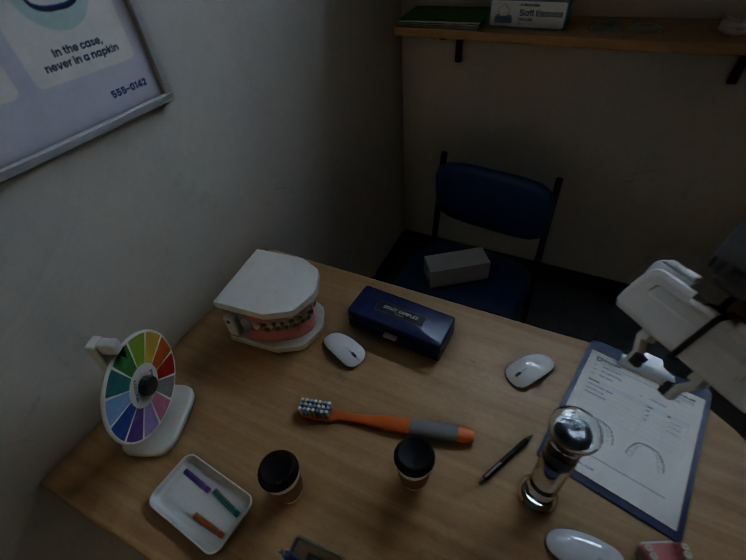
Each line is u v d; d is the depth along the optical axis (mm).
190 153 878
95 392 820
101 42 662
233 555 661
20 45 575
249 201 1088
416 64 1691
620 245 1817
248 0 911
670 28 1194
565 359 892
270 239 1215
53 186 658
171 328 957
